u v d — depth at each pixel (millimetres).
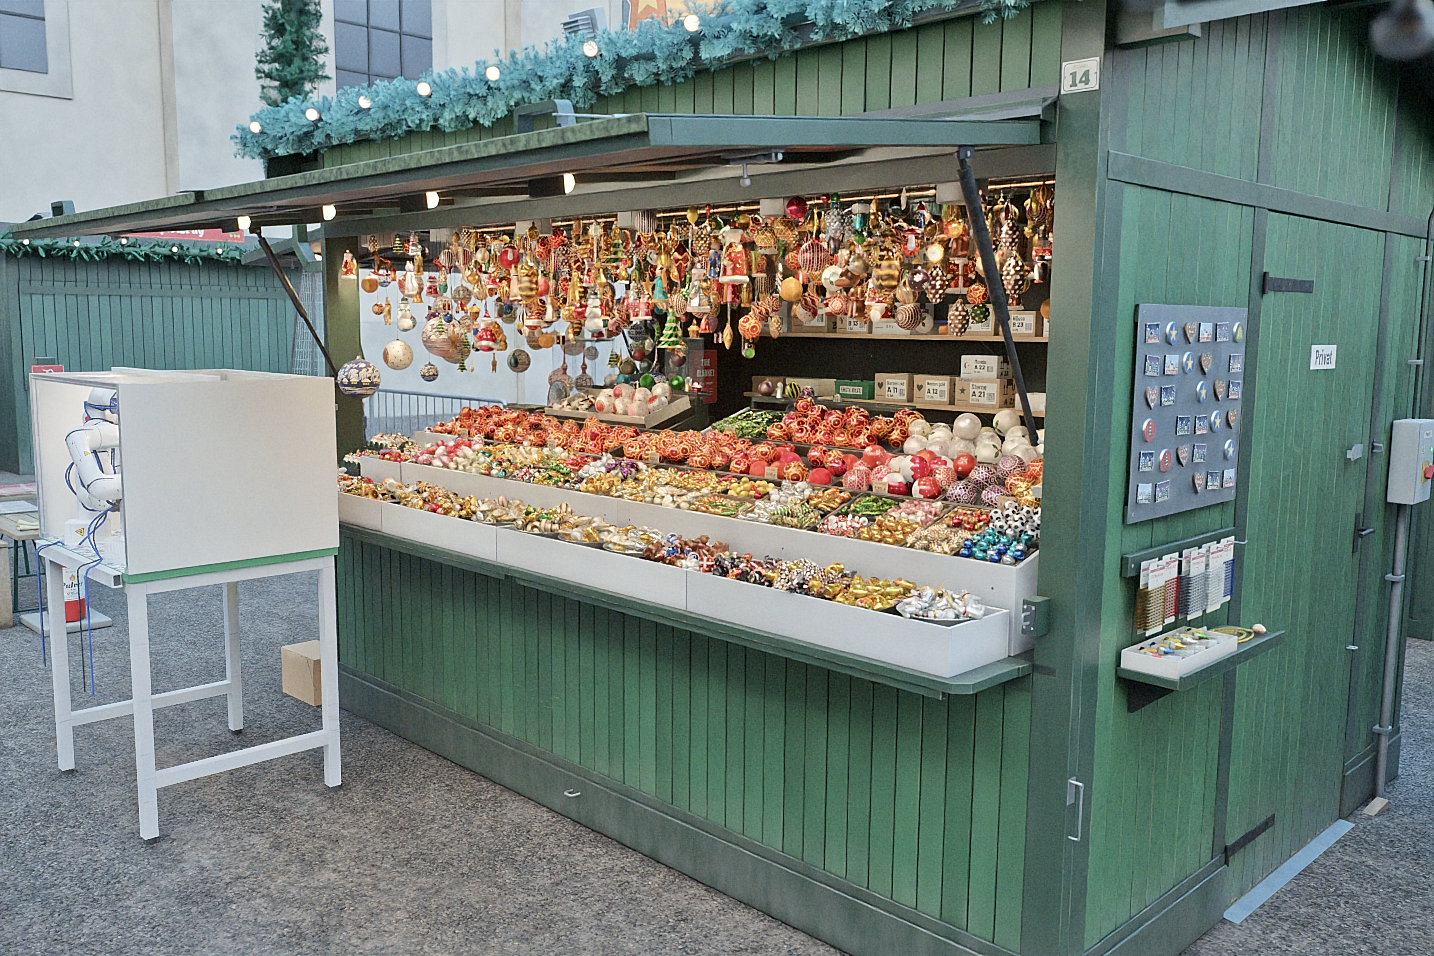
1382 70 3673
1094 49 2493
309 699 5211
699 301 3451
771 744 3341
